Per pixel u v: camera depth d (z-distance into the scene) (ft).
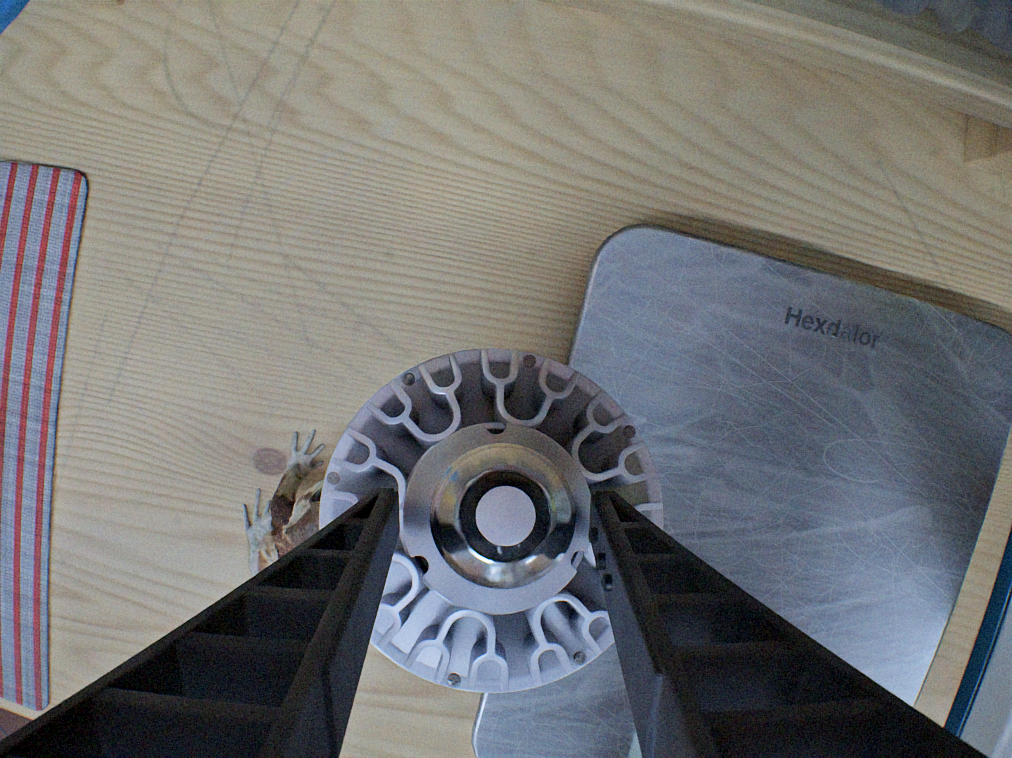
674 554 0.387
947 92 0.589
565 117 0.894
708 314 0.859
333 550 0.385
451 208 0.904
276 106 0.889
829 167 0.901
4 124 0.886
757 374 0.867
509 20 0.881
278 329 0.917
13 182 0.887
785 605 0.896
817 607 0.897
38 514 0.932
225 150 0.894
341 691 0.296
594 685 0.905
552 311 0.917
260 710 0.242
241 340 0.918
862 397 0.870
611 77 0.889
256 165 0.897
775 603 0.896
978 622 0.966
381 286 0.913
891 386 0.869
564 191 0.903
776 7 0.565
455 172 0.900
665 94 0.891
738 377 0.867
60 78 0.881
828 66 0.614
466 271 0.912
